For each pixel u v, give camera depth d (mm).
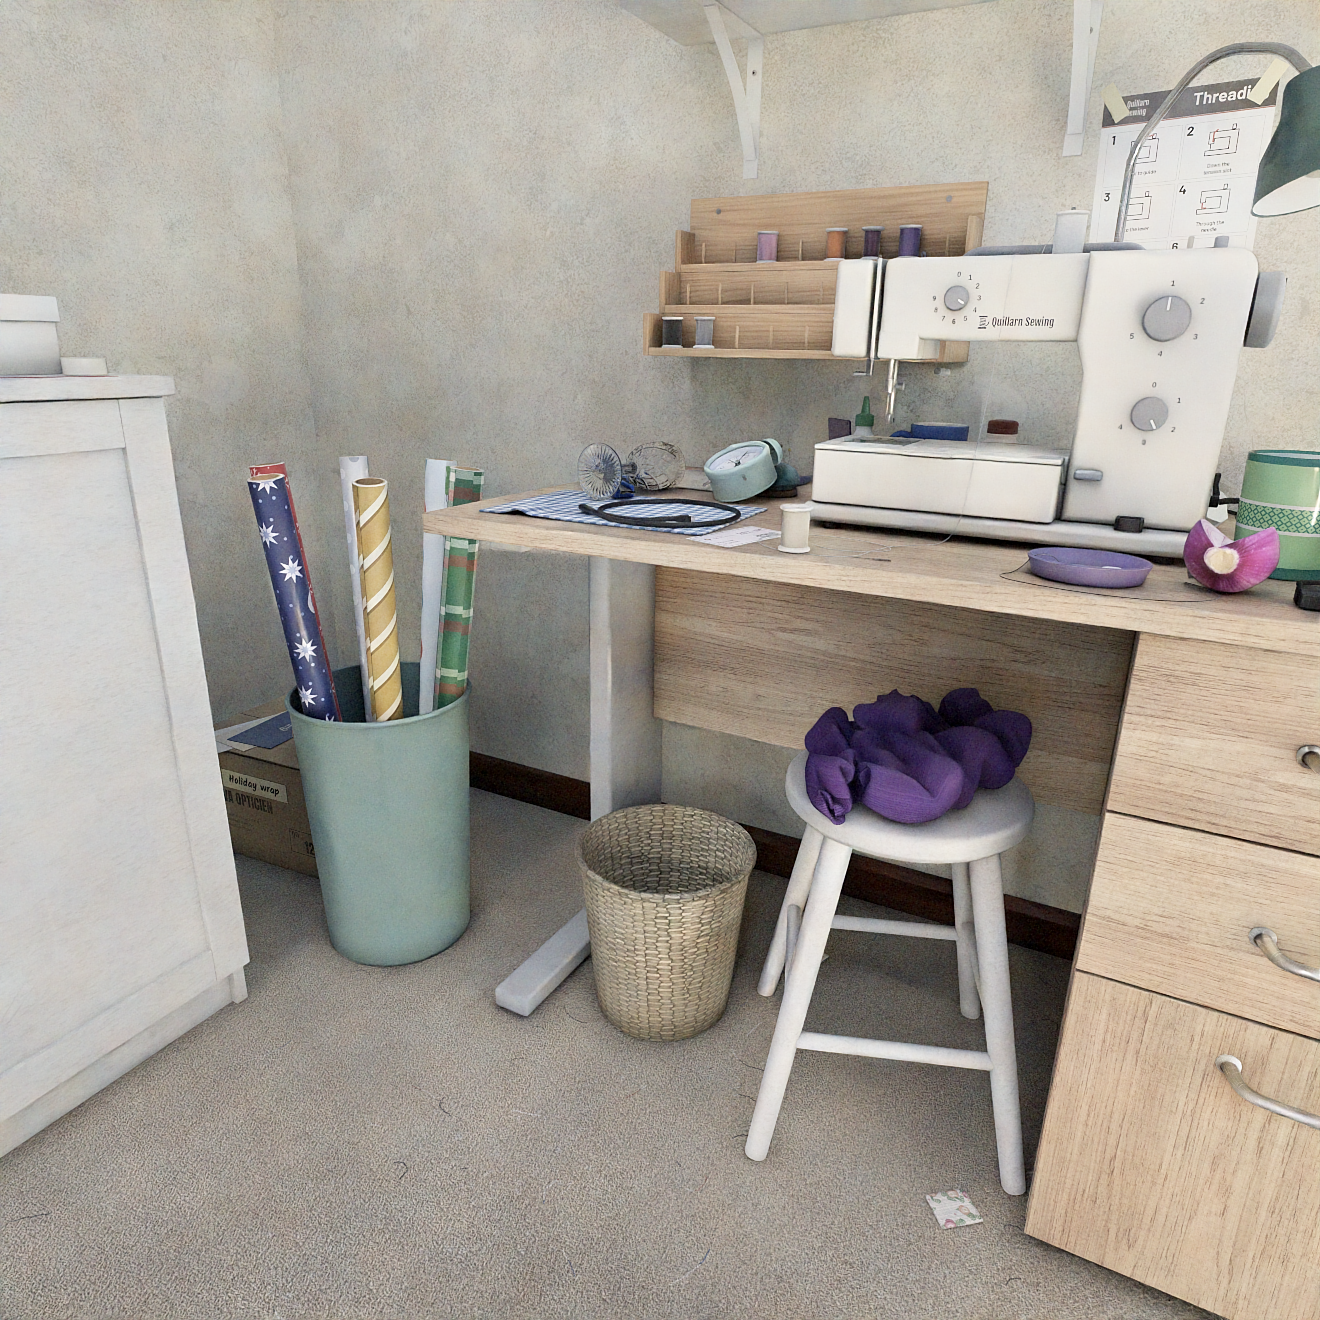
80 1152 1119
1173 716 786
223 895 1294
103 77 1509
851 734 1128
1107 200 1203
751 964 1483
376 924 1427
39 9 1413
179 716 1186
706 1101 1212
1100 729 1221
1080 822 1448
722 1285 974
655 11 1257
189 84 1635
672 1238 1025
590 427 1670
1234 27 1096
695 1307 951
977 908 1042
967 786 1003
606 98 1485
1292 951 793
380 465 1938
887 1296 966
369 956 1451
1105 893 856
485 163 1622
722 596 1435
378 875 1394
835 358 1270
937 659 1300
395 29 1632
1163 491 889
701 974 1276
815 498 1032
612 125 1493
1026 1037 1336
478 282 1697
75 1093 1181
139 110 1567
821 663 1387
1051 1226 984
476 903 1632
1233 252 813
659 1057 1285
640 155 1485
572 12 1472
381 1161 1114
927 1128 1176
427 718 1336
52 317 1058
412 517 1936
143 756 1160
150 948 1215
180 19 1602
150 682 1151
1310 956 787
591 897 1274
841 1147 1146
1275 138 915
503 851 1801
